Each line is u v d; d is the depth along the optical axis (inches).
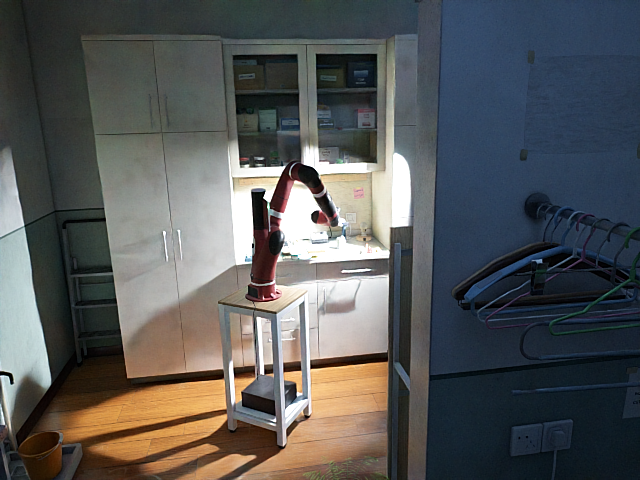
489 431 48.38
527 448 49.29
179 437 111.03
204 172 121.32
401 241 59.35
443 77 39.29
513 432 48.48
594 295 46.60
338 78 130.87
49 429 115.16
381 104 131.53
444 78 39.32
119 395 128.74
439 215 42.06
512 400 47.94
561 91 41.18
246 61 126.34
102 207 140.60
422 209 44.41
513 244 43.89
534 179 42.71
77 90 132.35
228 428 112.14
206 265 126.98
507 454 49.43
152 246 123.56
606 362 48.71
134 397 127.64
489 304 38.50
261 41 122.88
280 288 111.38
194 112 117.61
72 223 140.30
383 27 141.43
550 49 40.18
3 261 107.83
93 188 138.98
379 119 132.40
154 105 115.79
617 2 40.15
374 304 137.46
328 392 127.63
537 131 41.68
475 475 49.41
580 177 43.39
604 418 50.38
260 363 119.80
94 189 139.08
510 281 44.74
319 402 123.25
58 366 134.32
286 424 106.43
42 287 127.20
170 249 124.48
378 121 132.49
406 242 59.49
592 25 40.27
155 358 130.73
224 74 123.31
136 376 131.07
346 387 129.77
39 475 95.79
